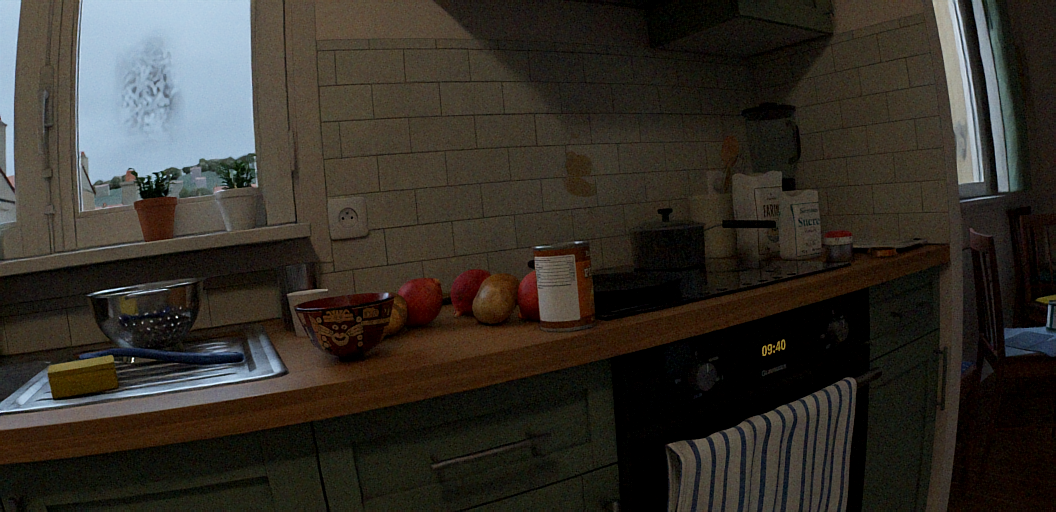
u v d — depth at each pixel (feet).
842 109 4.930
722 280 3.585
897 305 3.972
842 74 4.863
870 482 3.924
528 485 2.608
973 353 8.000
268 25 3.799
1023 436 6.422
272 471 2.118
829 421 3.103
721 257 5.029
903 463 4.155
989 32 8.207
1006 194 9.310
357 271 4.160
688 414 2.906
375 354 2.566
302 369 2.374
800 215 4.274
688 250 4.360
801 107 5.335
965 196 8.227
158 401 1.959
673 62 5.374
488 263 4.603
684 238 4.345
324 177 4.049
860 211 4.917
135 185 3.249
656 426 2.817
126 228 3.423
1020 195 9.751
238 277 3.793
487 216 4.588
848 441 3.220
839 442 3.191
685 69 5.439
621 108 5.116
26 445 1.603
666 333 2.802
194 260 3.659
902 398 4.072
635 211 5.194
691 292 3.267
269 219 3.861
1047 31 9.729
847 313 3.497
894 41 4.332
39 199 3.098
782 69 5.451
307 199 3.997
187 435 1.890
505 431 2.582
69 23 3.148
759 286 3.289
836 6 4.789
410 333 2.996
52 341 3.198
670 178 5.363
